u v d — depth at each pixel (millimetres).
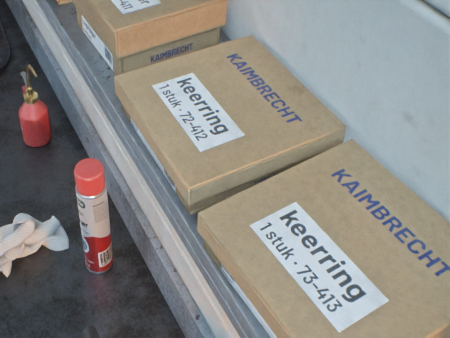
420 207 479
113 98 643
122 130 596
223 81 600
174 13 642
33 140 1580
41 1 785
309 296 419
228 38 726
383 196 487
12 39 1973
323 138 544
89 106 1499
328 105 584
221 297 466
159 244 1233
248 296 440
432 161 478
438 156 470
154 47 653
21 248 1313
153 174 541
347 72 545
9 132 1641
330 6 542
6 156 1573
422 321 405
